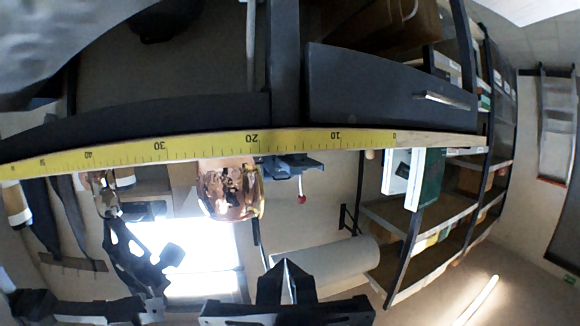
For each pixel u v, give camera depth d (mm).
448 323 841
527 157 1128
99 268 774
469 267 1318
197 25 726
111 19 114
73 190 643
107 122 176
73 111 570
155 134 203
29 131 120
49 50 93
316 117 234
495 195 1342
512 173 1341
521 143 1194
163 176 845
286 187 1048
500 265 1148
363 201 1234
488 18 606
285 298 1247
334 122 243
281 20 209
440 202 1162
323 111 235
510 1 54
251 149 208
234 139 200
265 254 1107
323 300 1337
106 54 602
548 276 602
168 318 1013
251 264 1096
